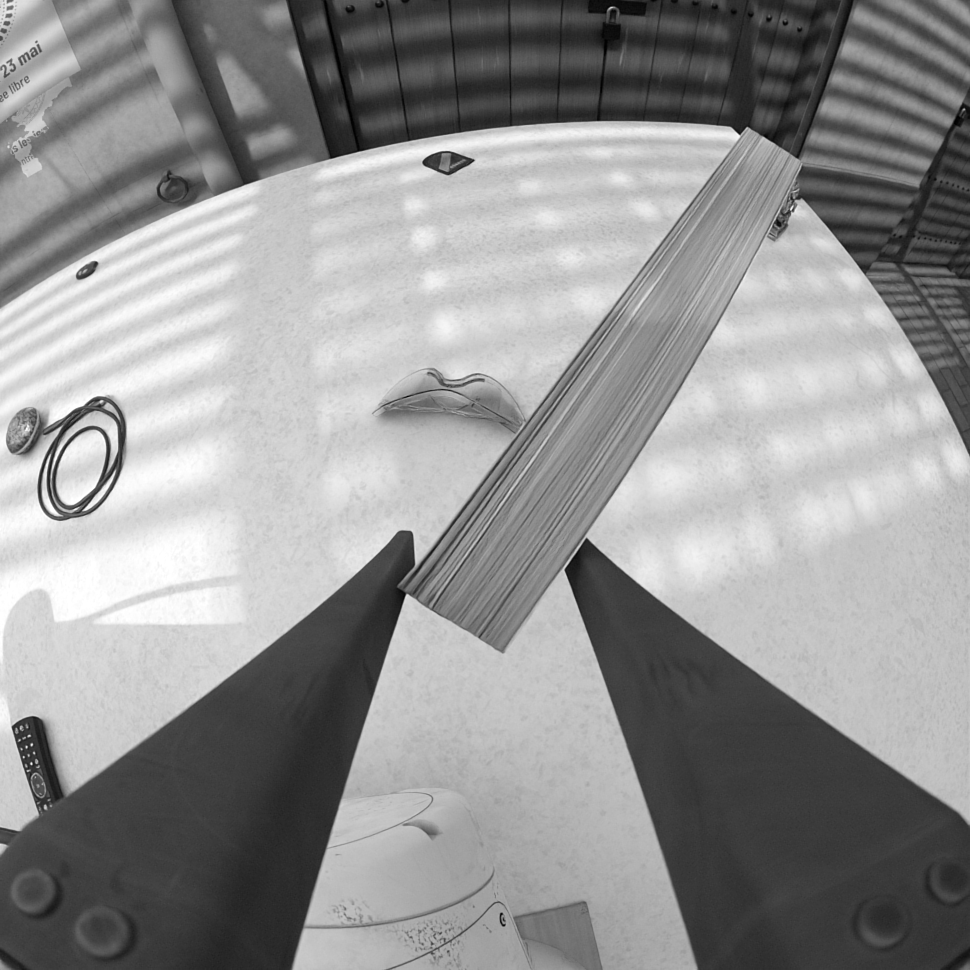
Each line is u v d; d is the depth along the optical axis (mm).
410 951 117
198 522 474
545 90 1035
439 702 401
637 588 77
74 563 460
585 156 696
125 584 449
